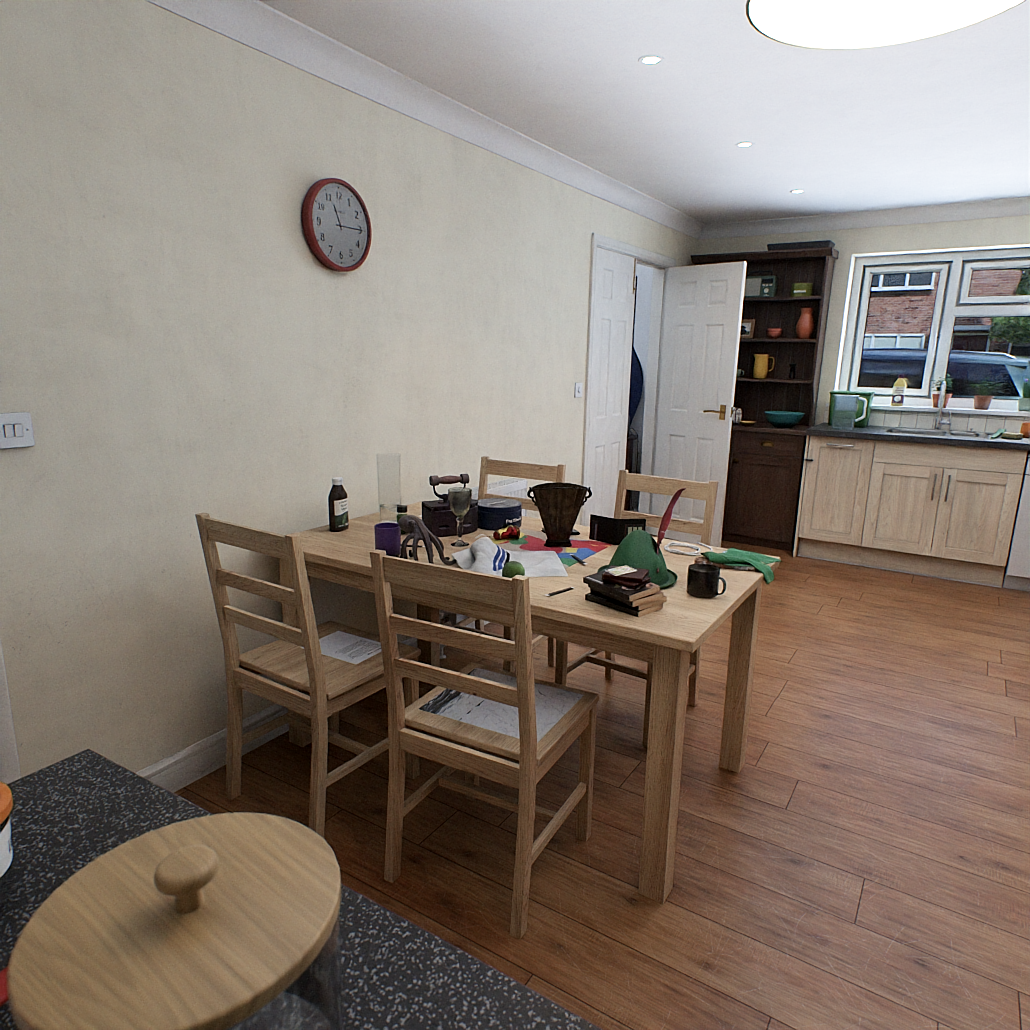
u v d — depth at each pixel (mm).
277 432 2466
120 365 1993
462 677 1715
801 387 5391
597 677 3164
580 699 2006
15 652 1874
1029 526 4343
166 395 2115
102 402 1966
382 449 2919
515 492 3600
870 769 2518
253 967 343
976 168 3806
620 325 4662
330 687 2048
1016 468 4334
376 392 2844
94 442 1963
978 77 2582
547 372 3950
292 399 2501
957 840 2168
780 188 4278
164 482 2146
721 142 3368
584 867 2007
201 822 444
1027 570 4390
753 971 1692
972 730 2803
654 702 1784
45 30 1750
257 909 377
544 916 1834
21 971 341
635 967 1692
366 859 2022
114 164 1914
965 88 2686
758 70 2521
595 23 2182
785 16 919
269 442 2444
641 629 1723
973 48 2344
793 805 2306
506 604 1580
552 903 1876
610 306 4493
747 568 2203
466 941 1753
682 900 1898
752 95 2761
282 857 415
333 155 2510
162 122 2004
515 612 1564
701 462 5230
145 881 396
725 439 5062
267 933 362
